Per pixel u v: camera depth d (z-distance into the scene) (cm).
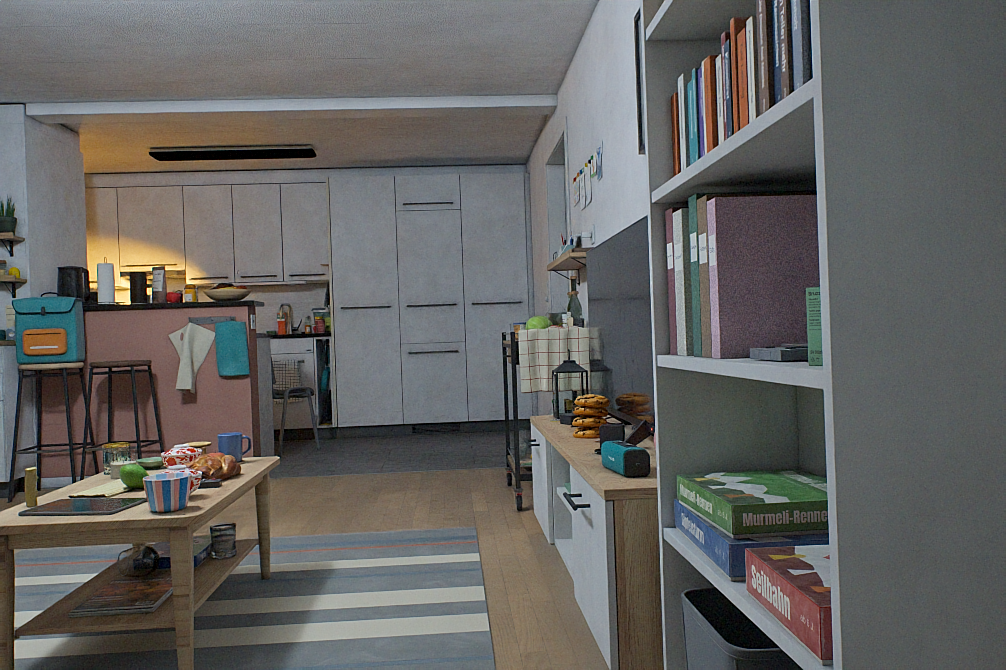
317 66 454.7
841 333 90.5
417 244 701.6
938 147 91.3
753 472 162.6
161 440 496.6
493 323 705.8
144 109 507.5
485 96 521.3
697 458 168.7
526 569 293.0
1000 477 91.7
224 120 557.5
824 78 90.4
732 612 165.5
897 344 91.0
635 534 175.1
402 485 468.9
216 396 510.3
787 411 169.9
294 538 349.5
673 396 168.3
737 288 136.3
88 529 196.8
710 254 139.1
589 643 221.4
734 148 119.3
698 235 145.5
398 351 700.5
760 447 169.5
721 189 153.9
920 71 91.2
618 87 342.7
